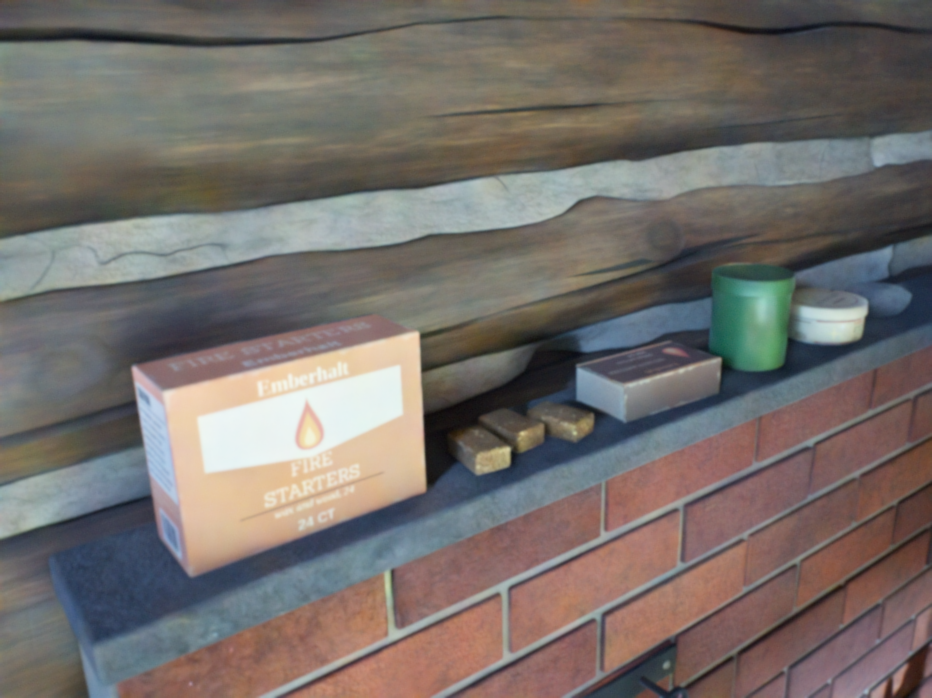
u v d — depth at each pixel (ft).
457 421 2.534
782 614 3.117
